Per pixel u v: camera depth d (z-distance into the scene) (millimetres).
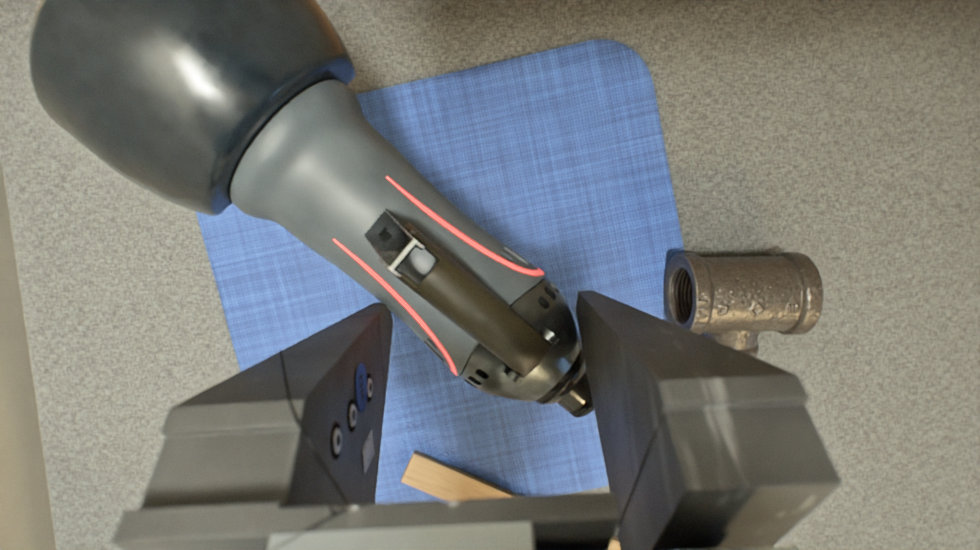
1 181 448
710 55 312
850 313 328
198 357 326
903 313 328
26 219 317
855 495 340
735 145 317
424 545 84
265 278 320
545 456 334
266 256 319
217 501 93
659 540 110
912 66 313
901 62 313
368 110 311
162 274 321
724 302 282
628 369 123
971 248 325
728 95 314
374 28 308
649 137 315
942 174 320
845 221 322
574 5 308
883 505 340
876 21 311
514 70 310
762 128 316
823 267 325
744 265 289
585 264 322
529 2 307
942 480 339
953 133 318
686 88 313
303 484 101
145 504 94
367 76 311
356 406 140
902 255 325
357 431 140
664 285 321
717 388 100
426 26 308
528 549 83
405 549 83
